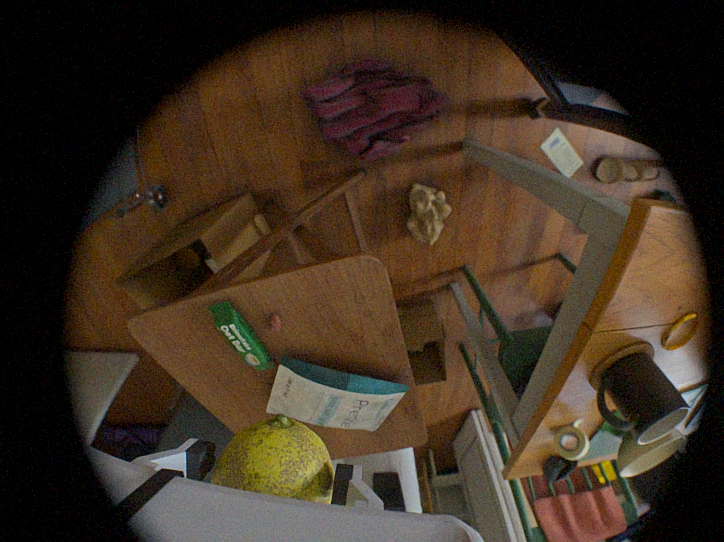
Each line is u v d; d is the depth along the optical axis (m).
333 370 0.407
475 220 0.967
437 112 0.743
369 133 0.718
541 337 0.743
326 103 0.660
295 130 0.748
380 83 0.646
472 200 0.920
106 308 1.073
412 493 1.149
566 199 0.382
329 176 0.841
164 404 1.539
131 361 1.207
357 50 0.629
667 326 0.321
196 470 0.141
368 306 0.365
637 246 0.242
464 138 0.793
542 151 0.822
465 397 1.679
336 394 0.413
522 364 0.794
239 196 0.853
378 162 0.825
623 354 0.340
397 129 0.720
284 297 0.346
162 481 0.099
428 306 1.165
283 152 0.784
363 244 0.893
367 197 0.893
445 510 2.313
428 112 0.702
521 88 0.702
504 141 0.801
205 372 0.426
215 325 0.344
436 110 0.711
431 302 1.182
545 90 0.566
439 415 1.792
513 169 0.525
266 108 0.702
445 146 0.806
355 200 0.896
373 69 0.616
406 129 0.707
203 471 0.145
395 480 1.120
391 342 0.411
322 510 0.107
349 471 0.152
